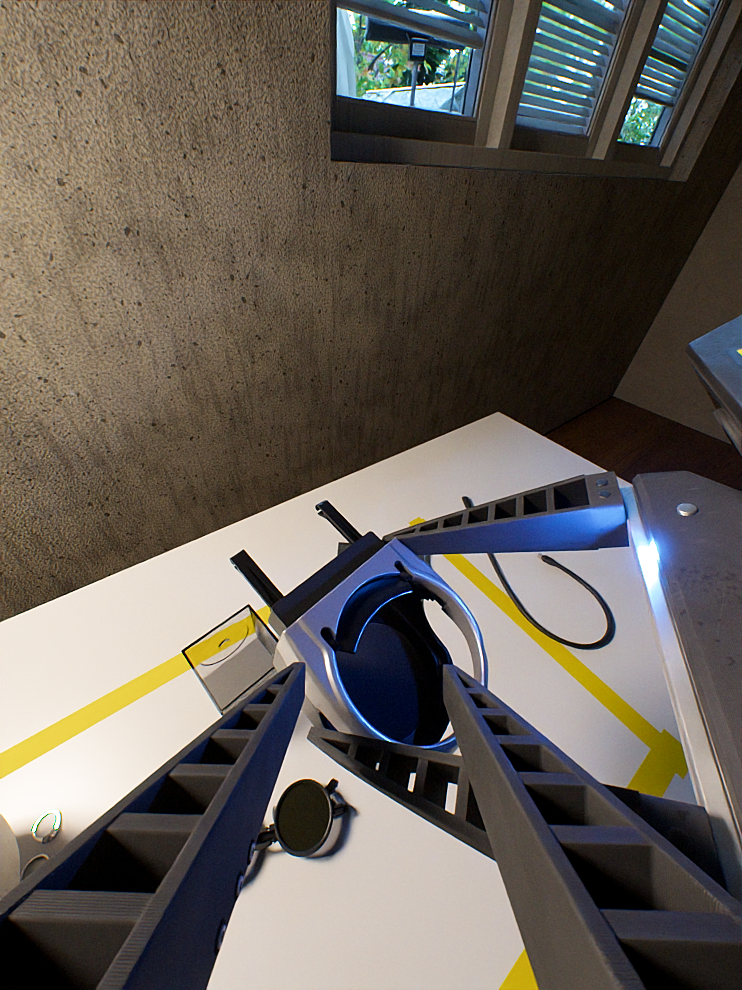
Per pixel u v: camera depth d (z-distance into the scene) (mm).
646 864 57
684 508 136
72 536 780
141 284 616
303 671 134
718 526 127
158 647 441
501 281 1180
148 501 844
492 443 801
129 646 440
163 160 550
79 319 592
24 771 349
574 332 1697
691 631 108
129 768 355
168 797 73
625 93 1164
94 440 704
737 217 1859
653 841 57
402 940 285
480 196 945
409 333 1058
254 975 270
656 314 2240
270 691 114
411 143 832
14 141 459
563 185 1112
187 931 51
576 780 72
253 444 936
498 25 852
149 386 711
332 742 142
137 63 485
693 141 1501
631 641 478
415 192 828
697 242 2001
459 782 109
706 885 50
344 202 745
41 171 485
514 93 921
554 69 1042
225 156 592
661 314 2234
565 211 1184
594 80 1153
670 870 54
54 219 516
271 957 276
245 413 873
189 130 550
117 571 896
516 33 858
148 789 69
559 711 412
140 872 59
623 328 2038
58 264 543
